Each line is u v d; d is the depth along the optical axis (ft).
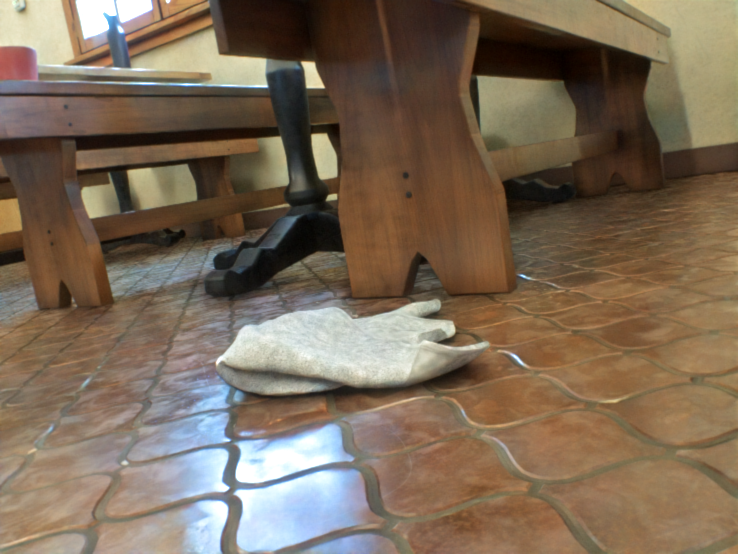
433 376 1.728
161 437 1.677
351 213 2.999
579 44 5.713
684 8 6.319
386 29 2.695
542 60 5.643
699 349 1.659
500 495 1.129
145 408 1.960
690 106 6.478
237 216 8.937
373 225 2.948
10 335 3.747
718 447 1.159
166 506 1.295
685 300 2.127
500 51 4.833
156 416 1.853
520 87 7.371
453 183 2.685
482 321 2.294
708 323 1.858
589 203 5.645
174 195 11.017
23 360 2.975
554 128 7.263
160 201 11.252
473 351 1.730
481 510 1.082
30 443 1.803
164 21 9.847
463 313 2.457
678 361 1.600
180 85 4.887
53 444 1.763
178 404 1.931
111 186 11.915
